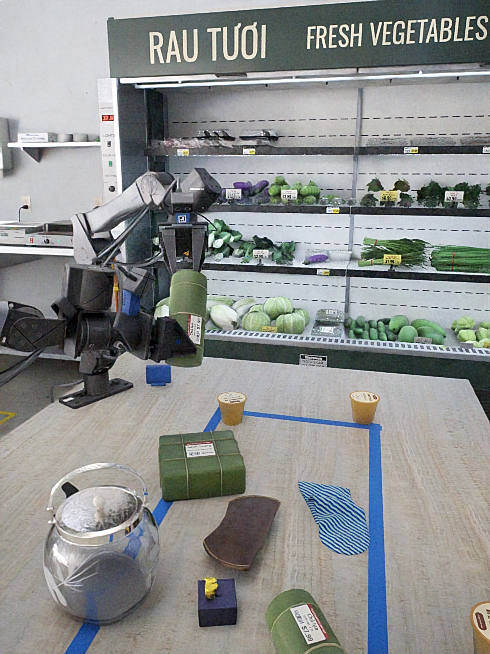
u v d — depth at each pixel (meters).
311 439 1.130
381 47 2.264
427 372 2.522
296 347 2.649
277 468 1.016
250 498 0.871
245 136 2.930
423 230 2.989
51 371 3.589
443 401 1.329
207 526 0.845
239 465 0.916
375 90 2.855
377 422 1.212
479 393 2.474
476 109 2.763
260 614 0.674
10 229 3.133
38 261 3.792
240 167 3.143
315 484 0.941
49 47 3.348
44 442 1.111
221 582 0.690
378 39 2.259
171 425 1.191
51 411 1.260
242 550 0.746
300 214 3.132
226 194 2.845
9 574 0.740
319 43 2.318
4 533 0.825
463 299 3.038
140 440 1.122
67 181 3.568
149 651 0.620
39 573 0.742
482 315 3.036
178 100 3.125
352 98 2.893
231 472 0.910
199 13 2.405
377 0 2.221
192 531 0.832
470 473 1.002
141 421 1.210
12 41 3.396
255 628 0.653
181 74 2.498
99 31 3.245
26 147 3.439
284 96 2.975
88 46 3.286
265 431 1.165
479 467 1.023
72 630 0.648
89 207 3.581
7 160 3.564
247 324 2.867
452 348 2.532
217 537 0.772
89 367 1.298
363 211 2.671
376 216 3.030
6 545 0.798
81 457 1.052
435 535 0.826
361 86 2.862
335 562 0.766
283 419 1.223
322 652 0.546
